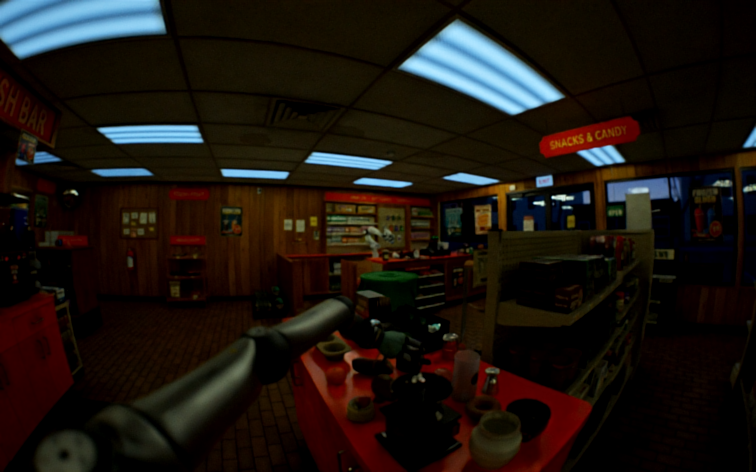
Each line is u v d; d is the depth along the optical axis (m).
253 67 1.296
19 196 1.408
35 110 0.639
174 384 0.207
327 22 0.997
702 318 1.539
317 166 3.853
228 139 2.443
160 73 1.101
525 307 0.825
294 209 5.363
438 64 1.344
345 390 0.739
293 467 1.081
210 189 4.547
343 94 1.745
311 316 0.511
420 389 0.487
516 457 0.388
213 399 0.219
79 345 1.572
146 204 3.894
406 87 1.654
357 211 5.903
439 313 4.270
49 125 0.855
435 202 6.864
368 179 4.885
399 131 2.496
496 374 0.679
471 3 0.837
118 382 1.346
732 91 0.486
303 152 3.126
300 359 0.965
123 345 2.002
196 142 2.367
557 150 1.850
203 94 1.482
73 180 2.781
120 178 3.335
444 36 1.085
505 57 1.188
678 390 0.937
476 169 3.979
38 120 0.705
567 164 3.242
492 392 0.655
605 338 0.902
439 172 4.286
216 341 2.752
